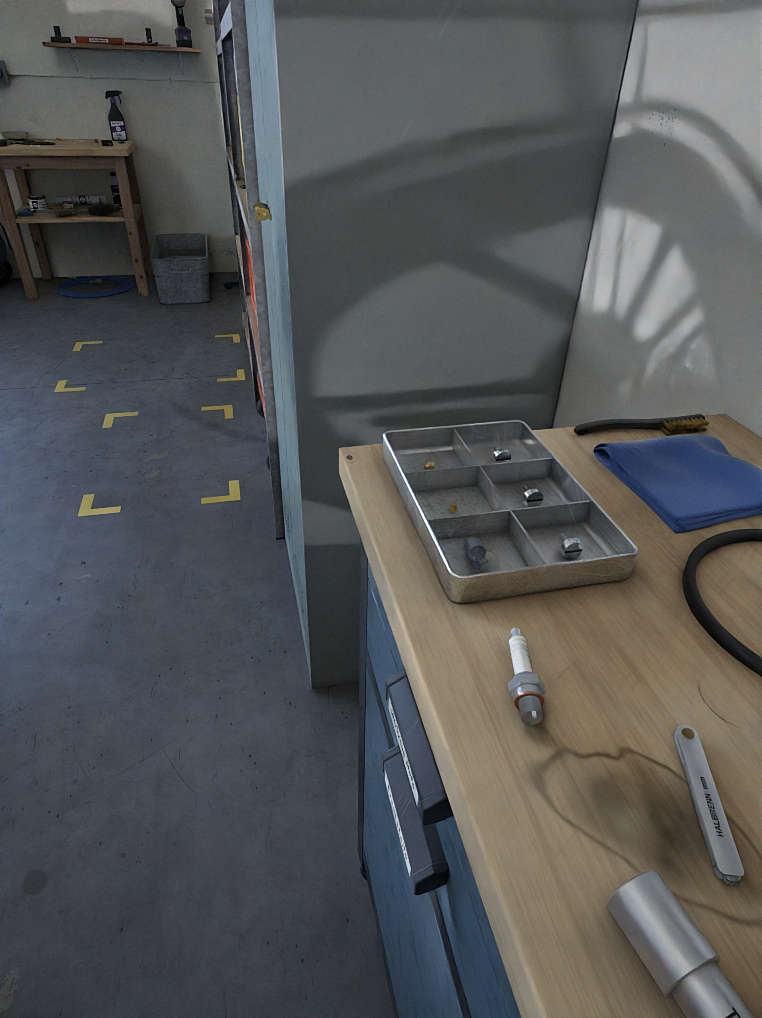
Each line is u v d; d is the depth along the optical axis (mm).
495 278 1048
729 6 727
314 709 1468
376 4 808
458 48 855
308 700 1489
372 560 566
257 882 1153
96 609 1716
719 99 756
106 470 2301
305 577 1317
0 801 1265
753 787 373
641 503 619
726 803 364
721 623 485
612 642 465
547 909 315
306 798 1289
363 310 1027
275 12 790
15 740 1380
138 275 3957
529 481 639
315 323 1021
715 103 763
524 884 324
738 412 780
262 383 1827
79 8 3598
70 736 1392
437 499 608
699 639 470
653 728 405
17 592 1762
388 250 983
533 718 390
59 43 3497
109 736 1394
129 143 3808
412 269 1008
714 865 333
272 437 1790
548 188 986
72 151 3502
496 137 928
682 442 685
